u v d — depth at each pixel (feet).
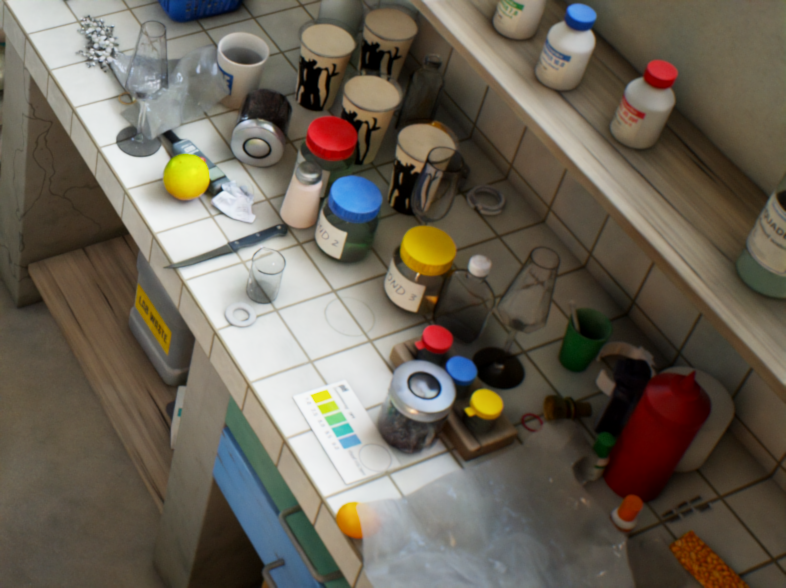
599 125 6.458
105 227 10.356
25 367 10.223
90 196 10.048
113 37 8.468
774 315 5.733
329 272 7.293
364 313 7.118
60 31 8.493
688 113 6.519
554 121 6.462
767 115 6.106
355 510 6.168
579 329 6.752
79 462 9.699
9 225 10.219
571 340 6.797
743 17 6.092
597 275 7.330
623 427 6.720
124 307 10.037
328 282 7.247
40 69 8.373
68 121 8.158
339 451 6.537
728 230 6.046
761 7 5.992
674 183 6.225
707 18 6.275
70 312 9.982
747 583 6.185
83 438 9.833
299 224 7.453
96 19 8.586
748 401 6.581
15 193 9.894
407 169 7.366
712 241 5.997
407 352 6.839
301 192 7.321
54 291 10.105
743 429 6.655
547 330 7.102
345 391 6.771
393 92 7.642
